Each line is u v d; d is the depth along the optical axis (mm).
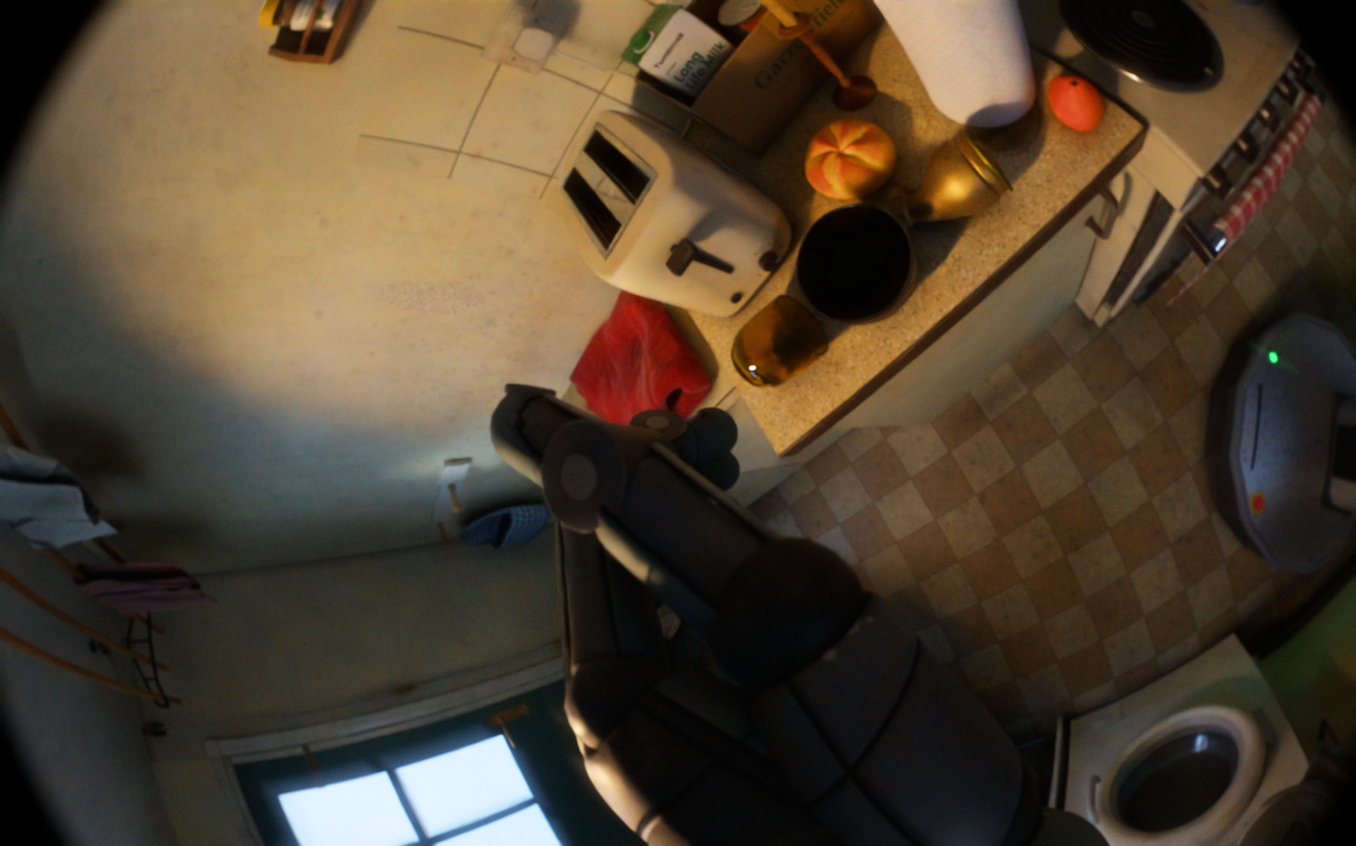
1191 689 430
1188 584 565
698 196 339
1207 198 193
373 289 551
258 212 317
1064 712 802
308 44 184
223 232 294
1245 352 354
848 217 357
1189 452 582
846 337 422
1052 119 221
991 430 1017
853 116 371
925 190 298
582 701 61
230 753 539
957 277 330
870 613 54
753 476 1203
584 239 422
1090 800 400
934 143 316
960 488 1093
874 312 375
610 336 849
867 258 380
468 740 1125
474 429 1027
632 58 343
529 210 592
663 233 357
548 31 321
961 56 192
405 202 463
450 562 1476
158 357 320
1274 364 268
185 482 527
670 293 427
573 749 1330
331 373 629
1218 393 453
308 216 379
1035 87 216
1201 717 321
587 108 470
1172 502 624
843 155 351
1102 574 775
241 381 494
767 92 379
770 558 60
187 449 483
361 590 1188
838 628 53
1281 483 267
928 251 346
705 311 487
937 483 1144
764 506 1608
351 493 959
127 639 343
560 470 74
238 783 501
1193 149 122
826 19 298
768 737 51
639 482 70
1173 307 575
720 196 353
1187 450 587
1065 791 578
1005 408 983
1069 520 856
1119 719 598
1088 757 574
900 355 383
